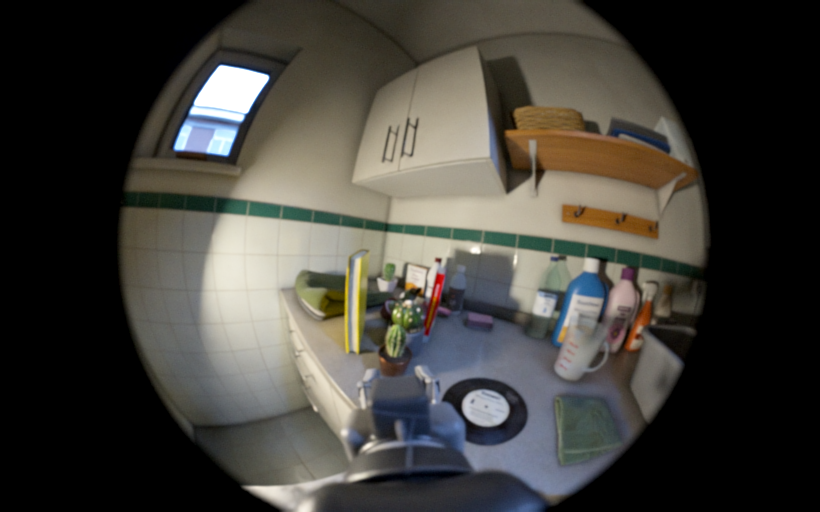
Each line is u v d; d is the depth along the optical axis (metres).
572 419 0.081
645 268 0.195
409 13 0.380
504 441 0.103
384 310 0.498
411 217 0.927
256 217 0.454
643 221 0.201
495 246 0.637
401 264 0.948
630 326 0.207
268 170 0.460
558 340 0.343
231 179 0.340
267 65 0.286
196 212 0.234
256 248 0.467
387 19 0.436
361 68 0.620
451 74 0.414
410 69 0.922
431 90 0.471
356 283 0.320
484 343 0.416
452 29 0.510
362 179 0.688
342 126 0.674
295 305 0.470
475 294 0.679
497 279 0.624
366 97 0.725
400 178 0.633
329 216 0.724
